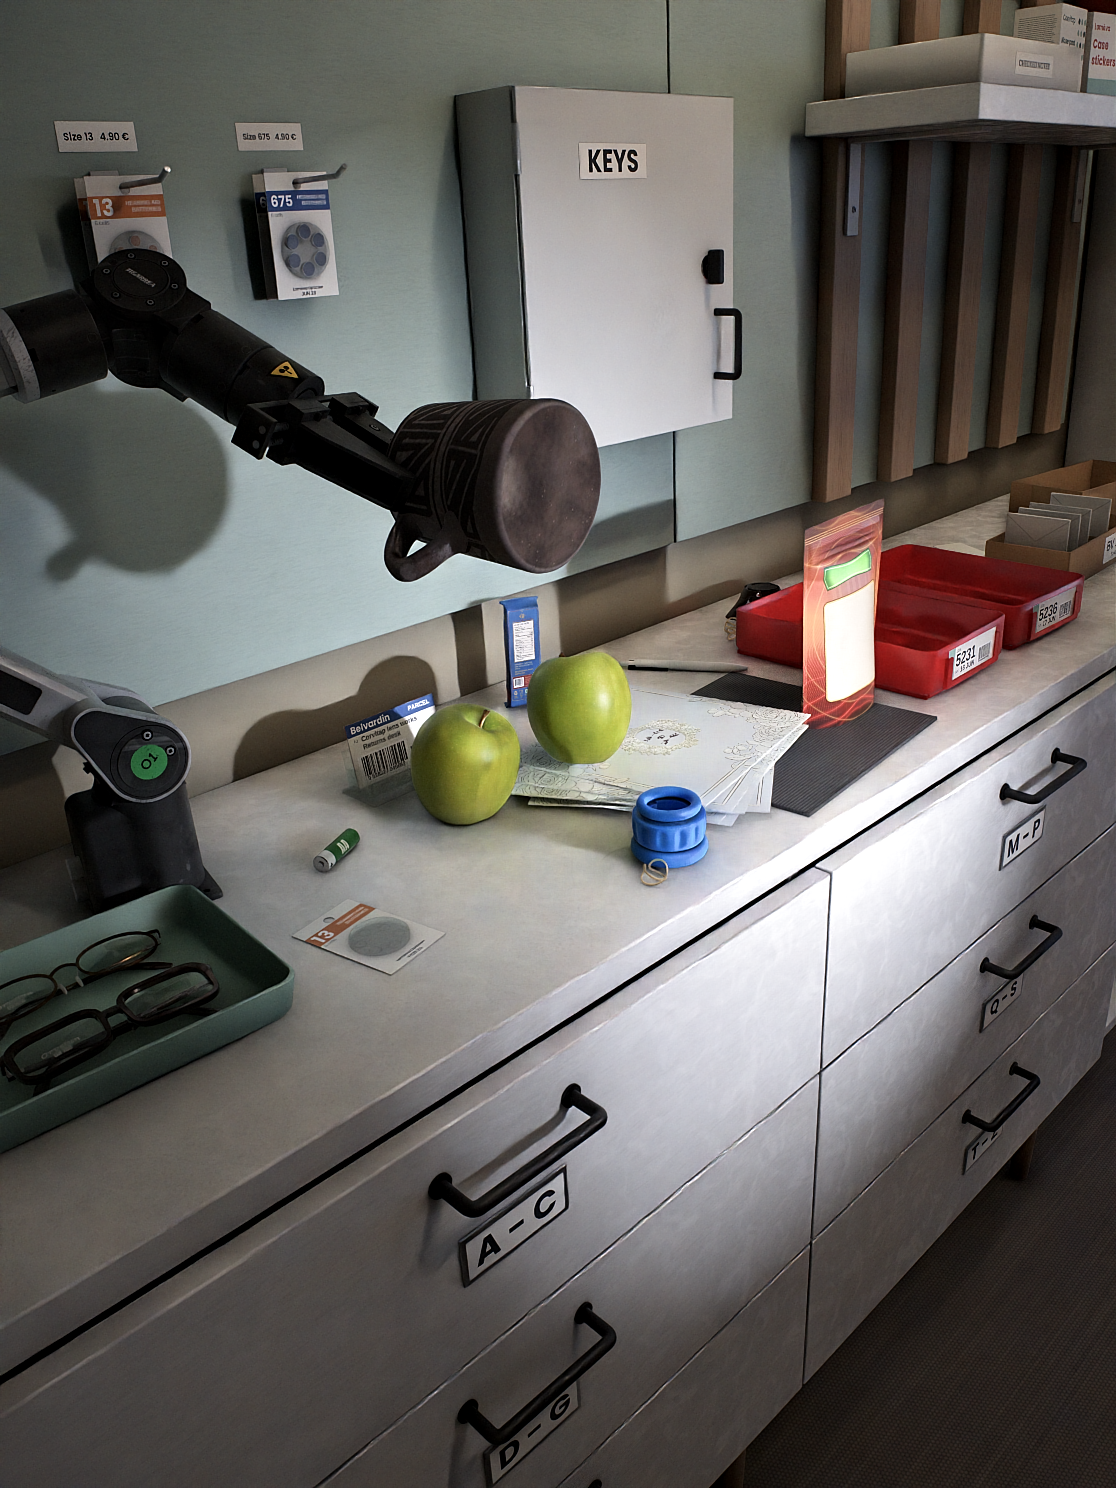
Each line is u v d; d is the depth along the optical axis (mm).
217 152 905
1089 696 1243
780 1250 1053
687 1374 991
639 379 1180
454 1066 710
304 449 747
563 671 995
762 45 1291
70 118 825
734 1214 973
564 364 1105
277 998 732
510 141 1007
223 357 744
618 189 1095
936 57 1245
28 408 858
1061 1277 1598
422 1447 757
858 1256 1185
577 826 967
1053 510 1552
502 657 1286
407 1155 675
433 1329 733
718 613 1472
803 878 931
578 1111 781
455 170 1059
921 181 1527
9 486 863
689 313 1205
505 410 717
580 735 995
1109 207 1945
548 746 1017
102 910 859
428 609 1169
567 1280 829
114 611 944
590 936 816
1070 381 2080
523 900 865
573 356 1110
